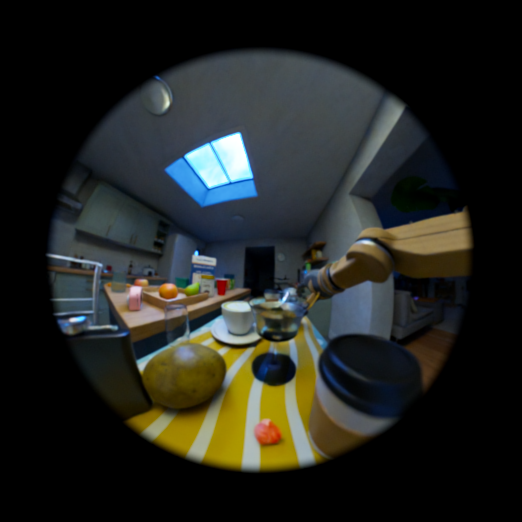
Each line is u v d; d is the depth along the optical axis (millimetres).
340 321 990
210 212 1719
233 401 52
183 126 336
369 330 517
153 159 506
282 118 374
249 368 108
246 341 165
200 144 539
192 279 593
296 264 2704
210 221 2043
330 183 959
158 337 140
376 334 484
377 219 688
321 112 265
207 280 495
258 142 601
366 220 716
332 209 1228
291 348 158
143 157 427
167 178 811
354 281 103
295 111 305
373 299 573
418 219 773
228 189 1492
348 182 747
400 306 480
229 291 786
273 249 4200
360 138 333
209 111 284
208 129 427
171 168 760
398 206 463
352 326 749
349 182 732
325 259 1498
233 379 84
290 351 148
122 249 880
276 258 2836
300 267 2668
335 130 364
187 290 378
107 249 631
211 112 295
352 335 50
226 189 1502
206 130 431
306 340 180
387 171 368
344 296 1005
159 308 213
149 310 178
